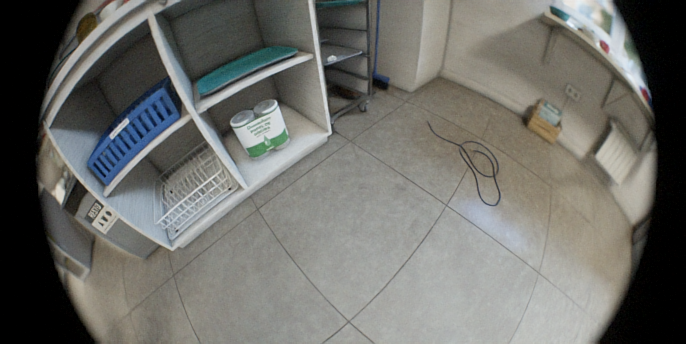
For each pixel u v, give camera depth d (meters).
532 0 0.494
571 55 0.475
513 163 0.810
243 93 0.973
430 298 0.469
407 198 0.747
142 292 0.373
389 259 0.585
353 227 0.680
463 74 1.394
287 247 0.635
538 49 0.708
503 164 0.814
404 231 0.651
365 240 0.642
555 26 0.432
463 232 0.612
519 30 0.751
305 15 0.517
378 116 1.151
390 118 1.130
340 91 1.331
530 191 0.671
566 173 0.685
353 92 1.275
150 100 0.302
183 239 0.543
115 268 0.381
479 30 1.022
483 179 0.767
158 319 0.313
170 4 0.193
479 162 0.841
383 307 0.472
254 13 0.730
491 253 0.528
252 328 0.412
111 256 0.422
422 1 0.815
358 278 0.548
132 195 0.398
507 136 0.966
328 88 1.338
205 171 0.790
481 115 1.130
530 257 0.460
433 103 1.240
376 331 0.417
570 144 0.782
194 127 0.832
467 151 0.900
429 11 0.902
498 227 0.593
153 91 0.438
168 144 0.737
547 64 0.708
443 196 0.734
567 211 0.522
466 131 1.014
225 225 0.696
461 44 1.228
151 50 0.431
